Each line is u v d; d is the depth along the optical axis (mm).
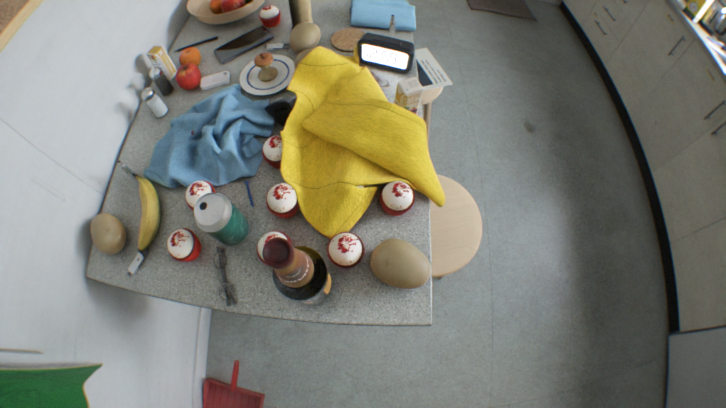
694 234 877
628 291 1094
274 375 1046
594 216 1283
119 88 610
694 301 794
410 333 1112
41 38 344
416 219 547
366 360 1071
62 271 442
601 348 994
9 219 318
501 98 1607
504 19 1965
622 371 919
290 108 585
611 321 1043
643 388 848
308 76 651
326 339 1111
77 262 490
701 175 850
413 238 532
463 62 1730
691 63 838
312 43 696
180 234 486
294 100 588
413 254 461
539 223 1285
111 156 610
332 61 645
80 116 493
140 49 664
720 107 689
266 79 681
